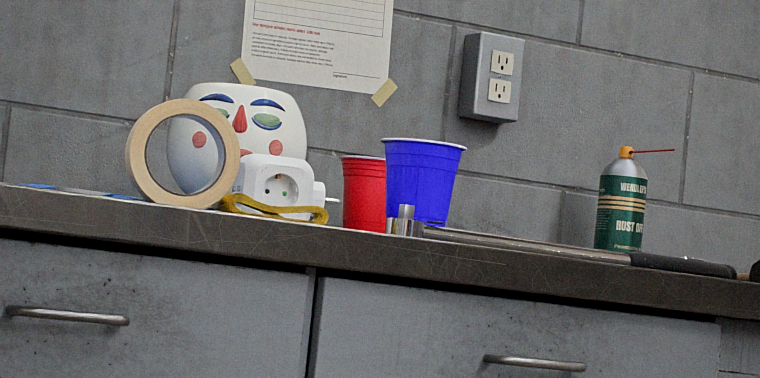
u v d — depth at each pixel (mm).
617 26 2825
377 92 2638
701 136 2892
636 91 2839
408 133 2661
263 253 1855
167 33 2500
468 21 2709
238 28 2547
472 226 2705
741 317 2119
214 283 1857
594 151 2802
